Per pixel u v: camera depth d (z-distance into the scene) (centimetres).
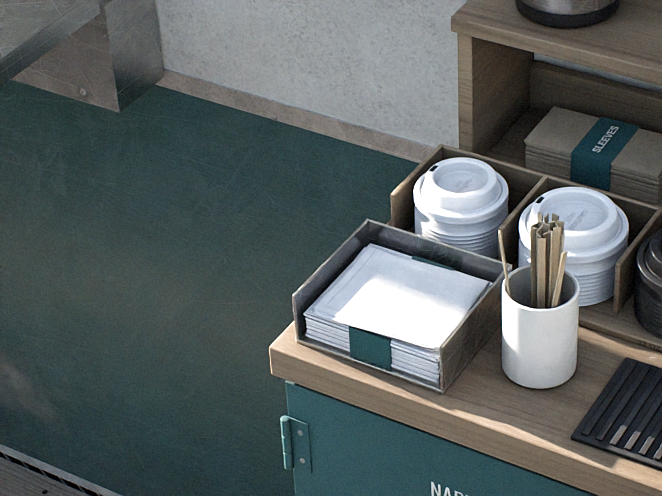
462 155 169.4
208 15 206.2
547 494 150.2
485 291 157.1
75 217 239.3
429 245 160.9
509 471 151.1
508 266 157.0
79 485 274.9
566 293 151.6
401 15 191.2
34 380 265.5
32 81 214.5
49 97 228.7
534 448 147.4
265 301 228.2
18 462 280.6
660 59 160.5
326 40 198.8
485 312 155.0
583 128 176.6
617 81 179.6
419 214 164.6
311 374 157.2
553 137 175.7
